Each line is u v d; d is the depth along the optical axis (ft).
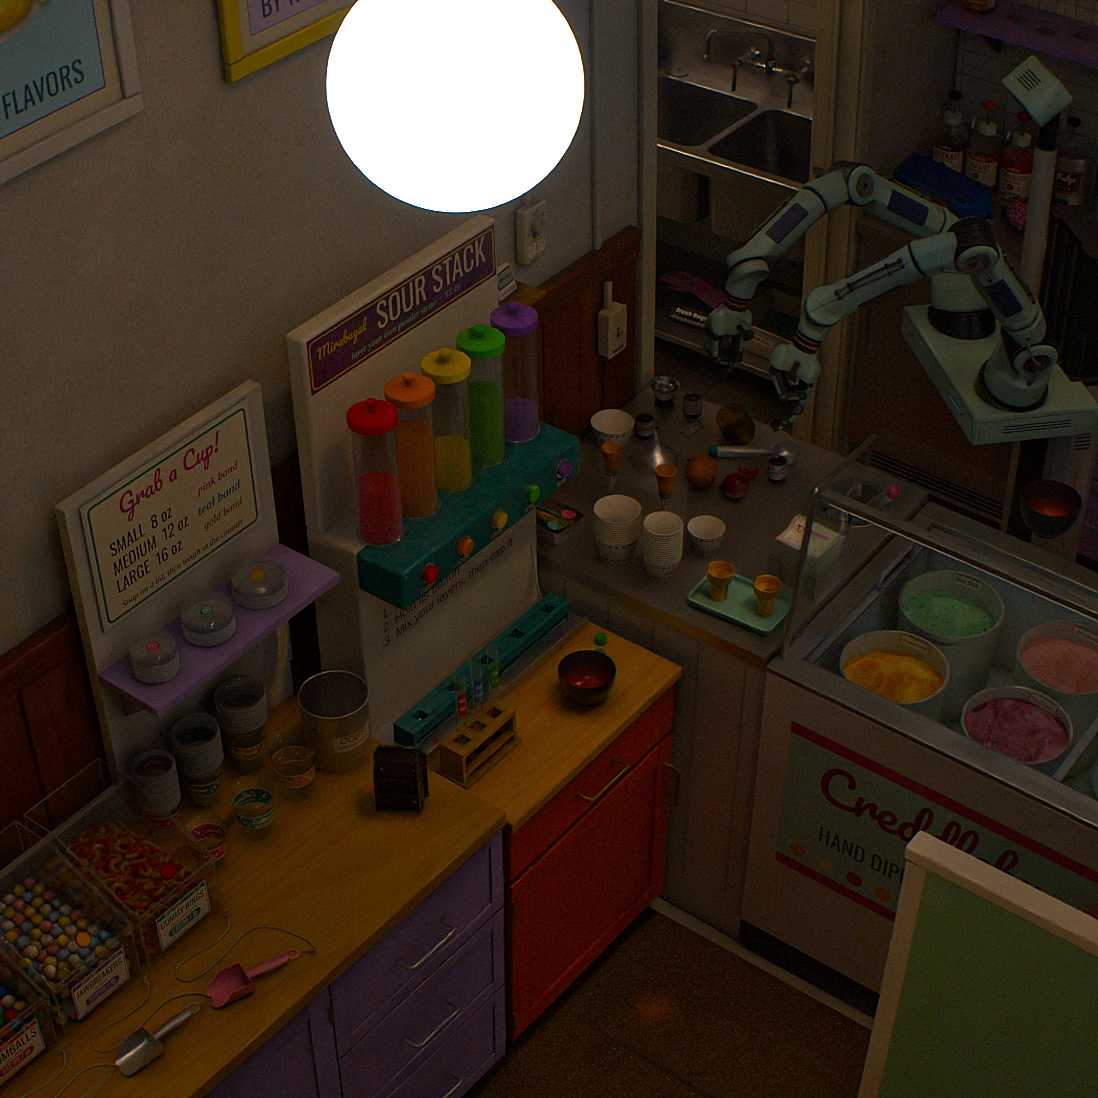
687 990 14.316
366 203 11.843
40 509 10.799
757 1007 14.119
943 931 7.475
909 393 17.825
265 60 10.544
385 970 11.792
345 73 5.813
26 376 10.296
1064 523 11.212
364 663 12.475
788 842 13.501
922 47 16.914
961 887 7.270
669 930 14.785
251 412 11.454
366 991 11.720
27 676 11.142
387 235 12.130
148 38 9.920
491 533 12.246
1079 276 13.714
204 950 11.376
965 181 16.570
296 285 11.667
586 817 13.070
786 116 18.958
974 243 12.395
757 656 12.714
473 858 12.022
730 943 14.611
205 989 11.146
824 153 16.855
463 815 12.029
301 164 11.244
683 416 14.896
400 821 12.040
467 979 12.717
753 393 20.276
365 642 12.368
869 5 15.679
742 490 13.914
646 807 13.835
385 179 5.959
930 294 17.025
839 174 13.853
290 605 11.698
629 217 14.214
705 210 19.078
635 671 13.189
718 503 14.008
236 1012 10.995
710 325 14.016
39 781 11.667
